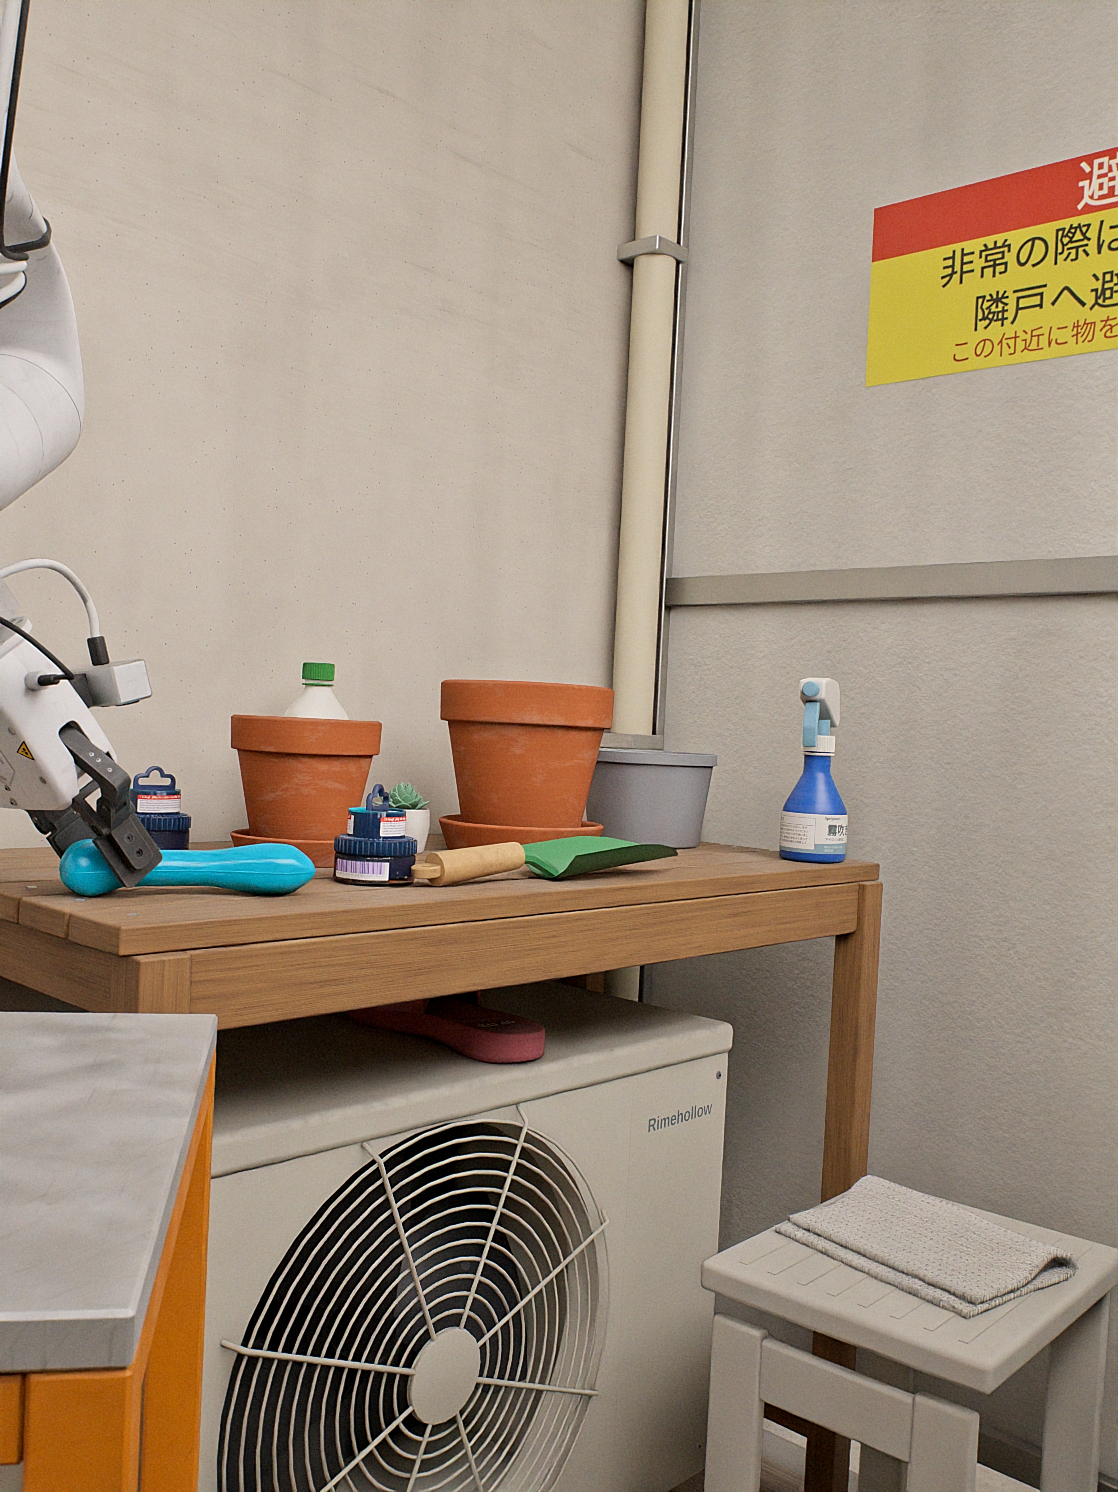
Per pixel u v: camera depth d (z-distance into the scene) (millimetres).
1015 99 1358
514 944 963
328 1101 966
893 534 1445
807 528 1521
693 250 1645
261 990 805
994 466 1366
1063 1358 1162
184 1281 659
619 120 1609
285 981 818
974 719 1376
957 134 1402
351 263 1327
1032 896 1329
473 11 1429
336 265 1314
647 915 1074
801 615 1525
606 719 1229
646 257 1592
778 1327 1523
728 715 1593
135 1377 353
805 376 1528
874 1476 1280
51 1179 435
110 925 745
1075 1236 1290
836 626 1492
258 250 1248
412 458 1398
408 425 1391
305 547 1304
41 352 759
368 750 1077
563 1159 1129
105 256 1137
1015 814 1343
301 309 1287
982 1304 1008
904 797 1429
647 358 1591
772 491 1556
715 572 1611
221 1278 884
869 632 1463
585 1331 1143
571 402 1571
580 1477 1166
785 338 1548
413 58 1372
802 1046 1510
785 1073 1525
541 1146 1120
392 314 1369
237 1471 1169
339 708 1241
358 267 1334
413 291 1388
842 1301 1015
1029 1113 1325
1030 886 1330
